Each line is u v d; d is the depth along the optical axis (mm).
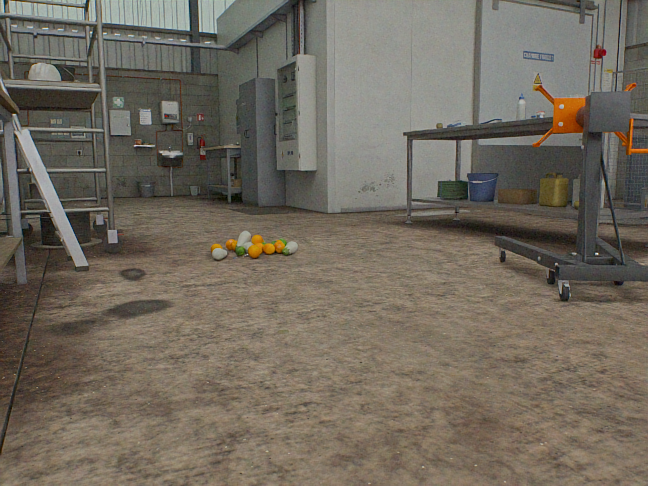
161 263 3217
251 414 1253
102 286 2608
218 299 2339
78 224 3925
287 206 7623
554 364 1549
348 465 1036
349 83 6427
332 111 6377
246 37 8546
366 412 1259
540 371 1498
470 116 7273
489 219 5629
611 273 2223
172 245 3948
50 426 1198
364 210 6717
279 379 1458
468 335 1820
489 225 5079
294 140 6675
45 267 3171
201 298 2358
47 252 3665
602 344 1715
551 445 1102
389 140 6768
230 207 7522
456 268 2994
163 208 7442
